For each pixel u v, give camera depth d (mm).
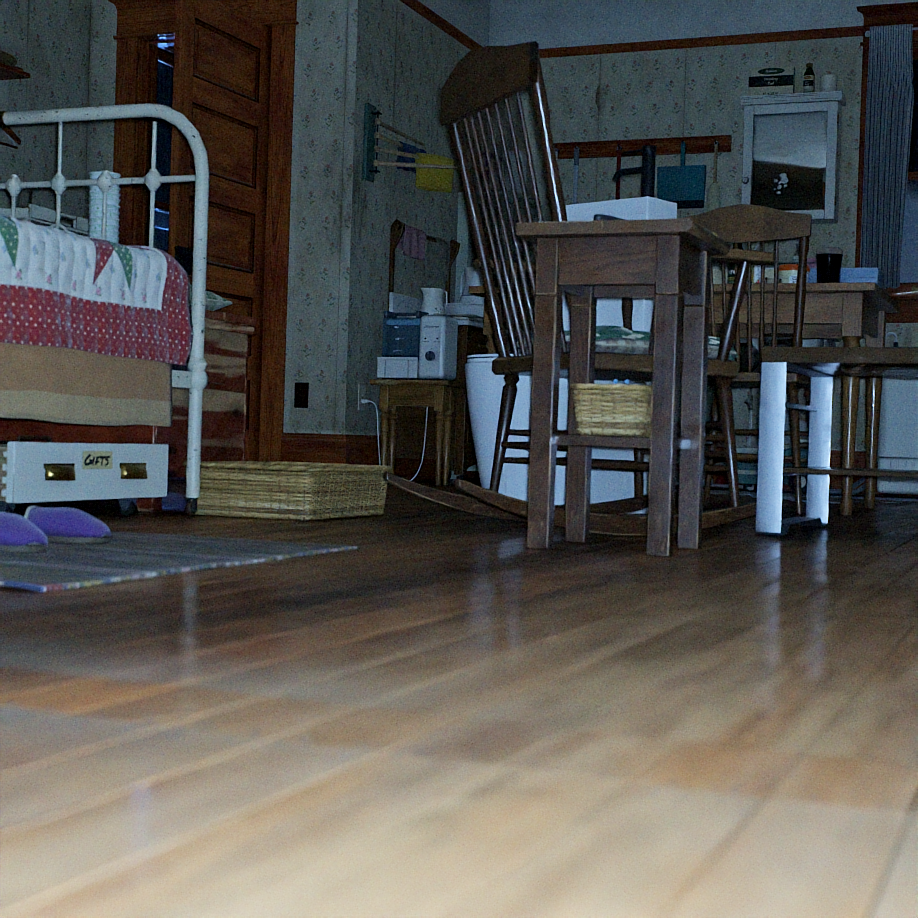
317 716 1079
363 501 3752
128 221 6983
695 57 7615
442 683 1242
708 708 1165
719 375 3432
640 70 7724
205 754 940
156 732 1004
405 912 640
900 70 7174
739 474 7166
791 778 926
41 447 3076
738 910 658
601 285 3043
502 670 1323
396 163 6678
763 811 839
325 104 6618
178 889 662
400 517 3804
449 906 650
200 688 1180
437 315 6506
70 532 2513
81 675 1224
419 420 6759
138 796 827
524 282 3478
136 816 784
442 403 6497
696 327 2954
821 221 7305
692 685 1274
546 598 1944
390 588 2008
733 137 7542
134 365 3297
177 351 3446
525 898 665
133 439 3689
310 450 6624
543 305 2834
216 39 6336
